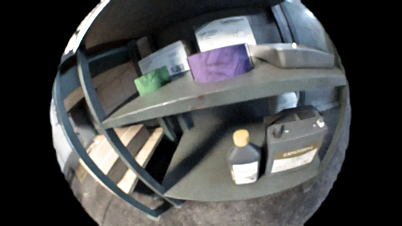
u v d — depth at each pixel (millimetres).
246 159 303
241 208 411
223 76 188
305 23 362
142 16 262
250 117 759
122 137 718
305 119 277
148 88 301
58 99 118
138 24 314
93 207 370
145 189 652
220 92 156
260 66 209
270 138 290
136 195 605
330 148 174
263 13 397
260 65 216
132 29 330
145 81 292
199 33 358
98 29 152
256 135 586
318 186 239
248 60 194
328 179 199
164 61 428
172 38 587
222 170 481
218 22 326
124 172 531
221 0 302
